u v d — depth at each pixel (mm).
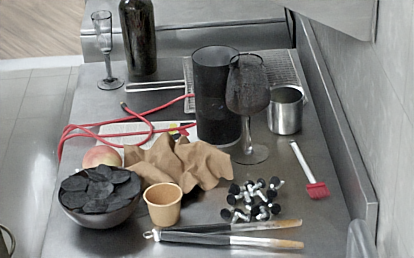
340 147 1511
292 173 1590
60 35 4261
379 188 1301
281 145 1680
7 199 2999
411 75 1059
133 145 1647
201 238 1407
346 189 1478
